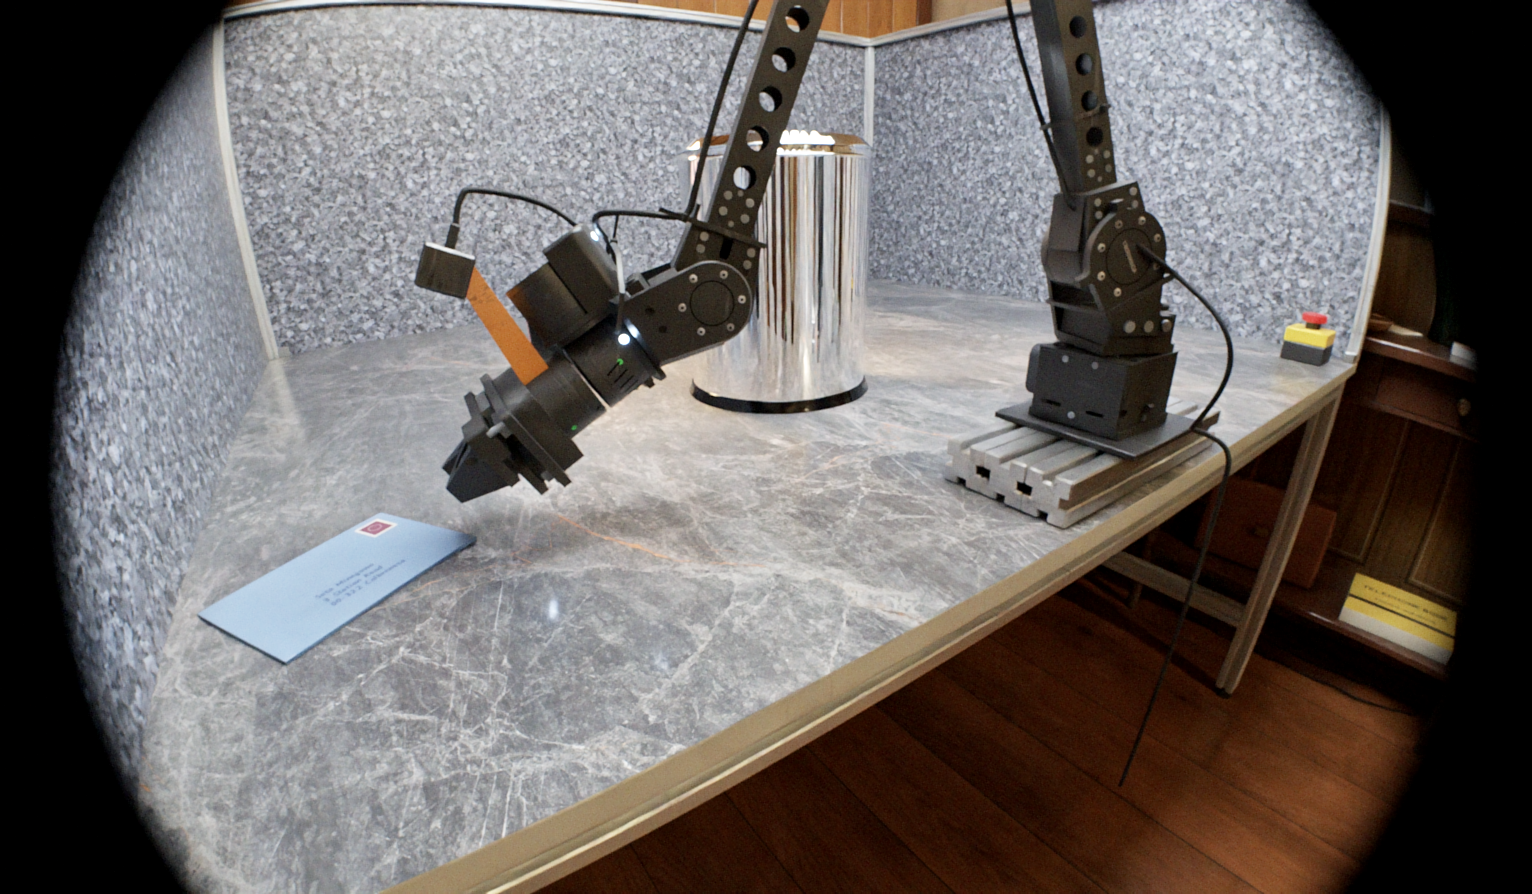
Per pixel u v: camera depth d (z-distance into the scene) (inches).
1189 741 46.19
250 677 12.92
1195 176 43.85
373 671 13.29
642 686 12.94
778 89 15.81
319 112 41.27
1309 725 46.11
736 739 12.17
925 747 47.56
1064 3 15.93
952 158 61.69
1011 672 54.84
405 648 14.04
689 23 54.47
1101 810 41.31
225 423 26.60
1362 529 52.20
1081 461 19.70
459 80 45.95
